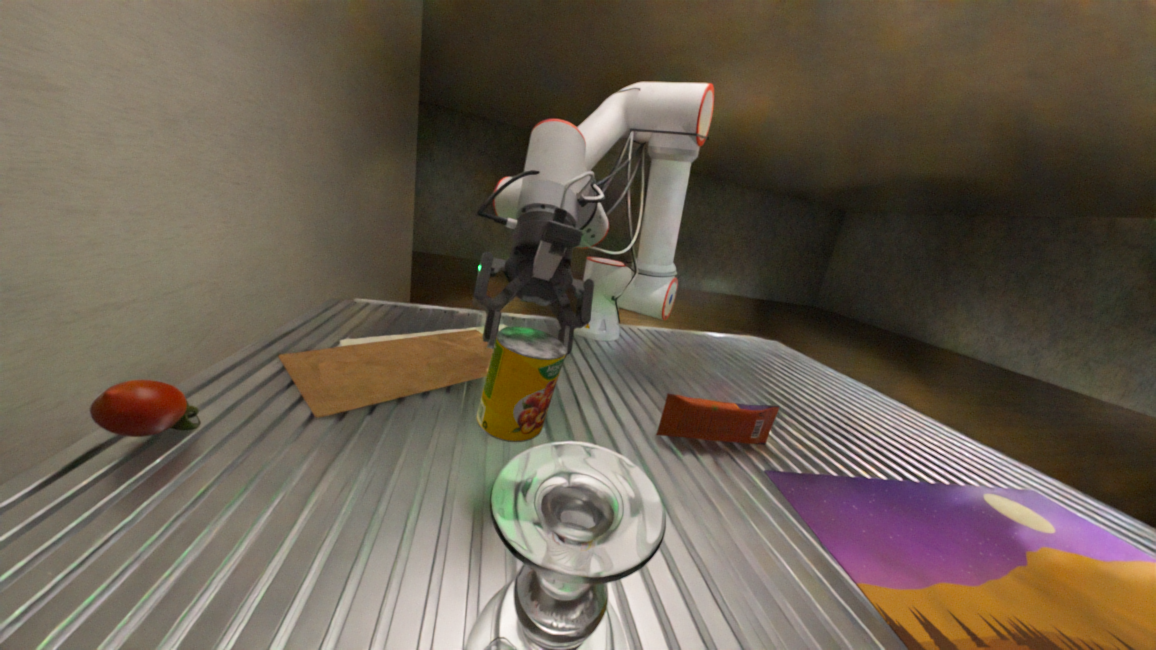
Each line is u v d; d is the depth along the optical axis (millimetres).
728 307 6946
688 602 326
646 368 841
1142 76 2109
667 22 2465
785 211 8575
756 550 387
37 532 277
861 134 3814
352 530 325
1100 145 3054
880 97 2945
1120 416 4411
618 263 987
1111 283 5120
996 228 6349
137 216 717
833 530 434
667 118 735
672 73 3222
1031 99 2563
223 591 262
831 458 600
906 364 5016
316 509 339
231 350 1025
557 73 3719
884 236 8154
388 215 2397
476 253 6938
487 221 6820
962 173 4459
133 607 244
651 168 812
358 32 1649
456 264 6096
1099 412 4412
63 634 229
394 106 2289
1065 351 5463
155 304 775
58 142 577
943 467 641
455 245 6791
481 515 380
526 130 6539
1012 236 6143
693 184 7733
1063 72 2206
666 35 2627
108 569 262
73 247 612
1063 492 633
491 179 6622
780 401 796
